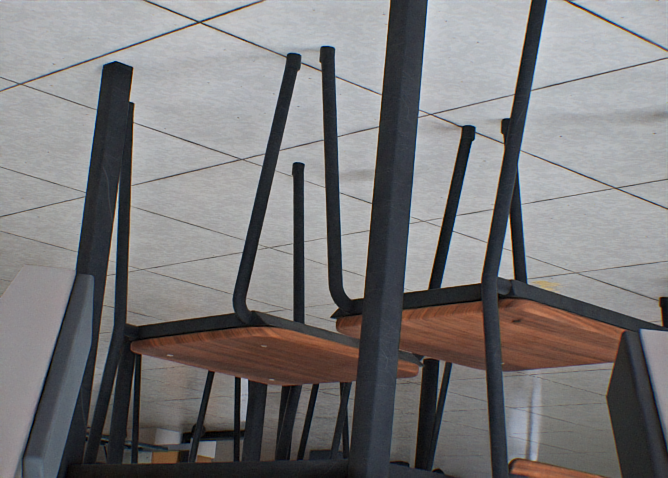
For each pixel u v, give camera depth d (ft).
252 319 8.662
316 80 9.143
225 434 24.805
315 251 13.078
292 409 10.203
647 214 11.086
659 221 11.224
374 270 7.187
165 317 16.456
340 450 25.858
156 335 9.291
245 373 9.850
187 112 9.937
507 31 8.156
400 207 7.245
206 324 8.957
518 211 9.226
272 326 8.624
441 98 9.224
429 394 17.068
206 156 10.804
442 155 10.260
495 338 7.198
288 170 10.928
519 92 7.415
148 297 15.558
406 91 7.359
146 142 10.633
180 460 25.489
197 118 10.032
